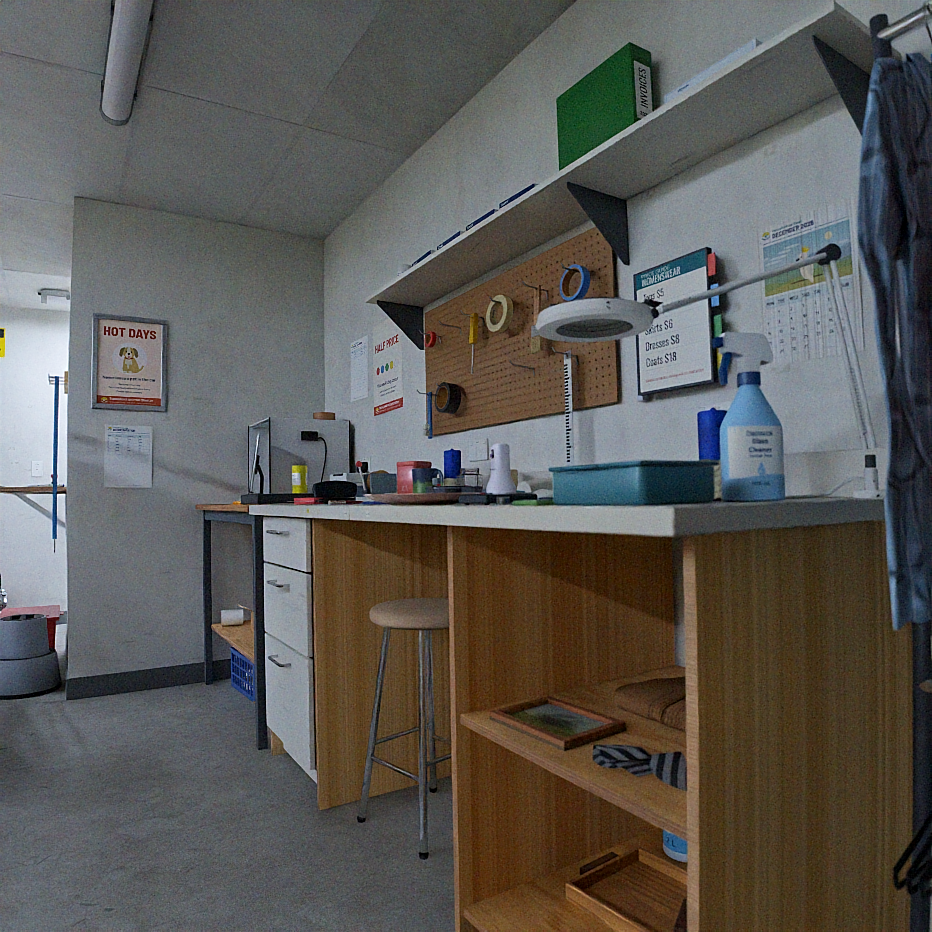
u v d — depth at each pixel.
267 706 2.281
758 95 1.252
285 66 2.181
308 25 1.984
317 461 3.185
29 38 1.956
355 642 1.971
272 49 2.090
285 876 1.538
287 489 3.100
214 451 3.356
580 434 1.888
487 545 1.293
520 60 2.137
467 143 2.418
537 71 2.059
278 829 1.770
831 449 1.263
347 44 2.081
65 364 4.917
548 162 2.013
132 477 3.141
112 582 3.074
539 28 2.023
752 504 0.808
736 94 1.251
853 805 0.950
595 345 1.805
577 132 1.737
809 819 0.885
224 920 1.362
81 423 3.035
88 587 3.018
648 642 1.519
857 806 0.956
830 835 0.914
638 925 1.103
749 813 0.813
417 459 2.735
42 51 2.023
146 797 1.958
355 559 1.984
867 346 1.203
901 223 0.736
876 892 0.984
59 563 4.835
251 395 3.470
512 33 2.046
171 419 3.251
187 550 3.263
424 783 1.650
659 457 1.638
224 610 3.205
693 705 0.772
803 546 0.899
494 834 1.271
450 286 2.439
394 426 2.923
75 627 2.979
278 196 3.164
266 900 1.439
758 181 1.396
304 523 1.933
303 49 2.097
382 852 1.649
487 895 1.255
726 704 0.795
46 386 4.842
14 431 4.717
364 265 3.227
